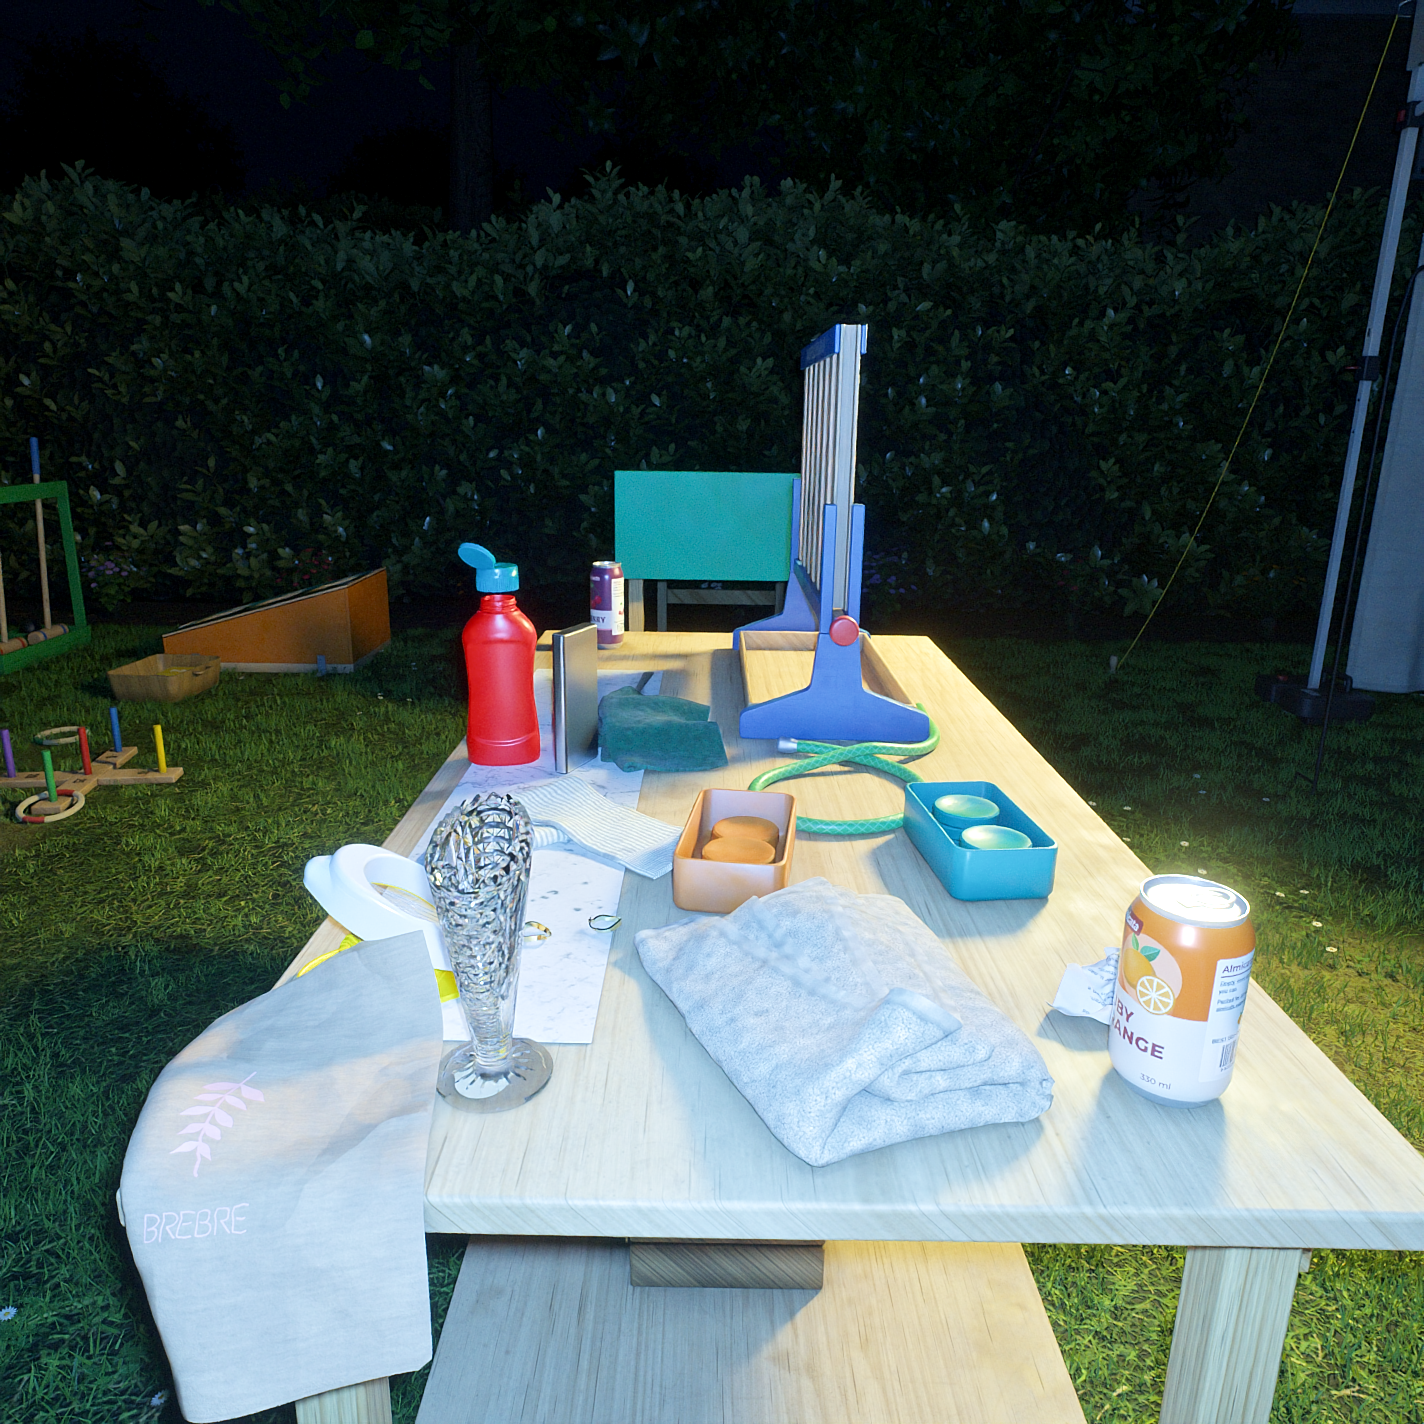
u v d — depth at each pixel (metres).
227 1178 0.485
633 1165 0.503
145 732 3.080
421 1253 0.476
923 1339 0.905
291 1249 0.468
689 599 4.291
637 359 4.760
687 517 2.609
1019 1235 0.482
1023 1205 0.481
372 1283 0.472
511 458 4.912
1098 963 0.665
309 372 4.919
